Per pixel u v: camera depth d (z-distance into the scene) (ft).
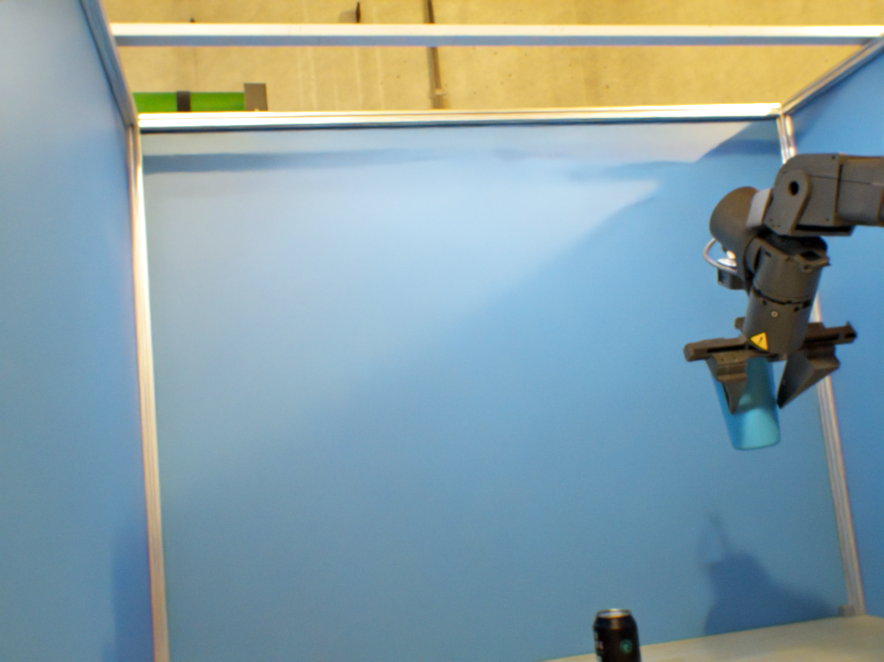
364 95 7.112
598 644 3.949
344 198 4.917
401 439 4.790
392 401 4.809
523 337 5.005
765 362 3.165
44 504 2.264
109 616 3.127
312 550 4.618
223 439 4.610
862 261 4.945
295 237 4.833
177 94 5.495
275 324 4.745
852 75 4.922
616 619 3.931
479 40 4.244
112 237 3.886
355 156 4.964
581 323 5.085
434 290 4.943
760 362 3.155
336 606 4.602
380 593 4.654
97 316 3.322
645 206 5.268
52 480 2.375
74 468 2.685
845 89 4.985
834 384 5.250
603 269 5.158
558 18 7.581
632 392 5.086
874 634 4.626
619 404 5.060
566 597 4.843
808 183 2.599
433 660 4.658
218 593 4.499
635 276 5.191
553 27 4.273
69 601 2.483
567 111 5.187
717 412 5.171
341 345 4.798
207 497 4.554
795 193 2.712
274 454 4.649
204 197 4.767
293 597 4.566
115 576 3.322
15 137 2.226
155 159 4.745
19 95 2.301
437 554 4.740
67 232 2.837
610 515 4.957
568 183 5.192
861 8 8.268
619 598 4.900
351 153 4.962
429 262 4.960
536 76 7.459
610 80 7.602
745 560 5.075
